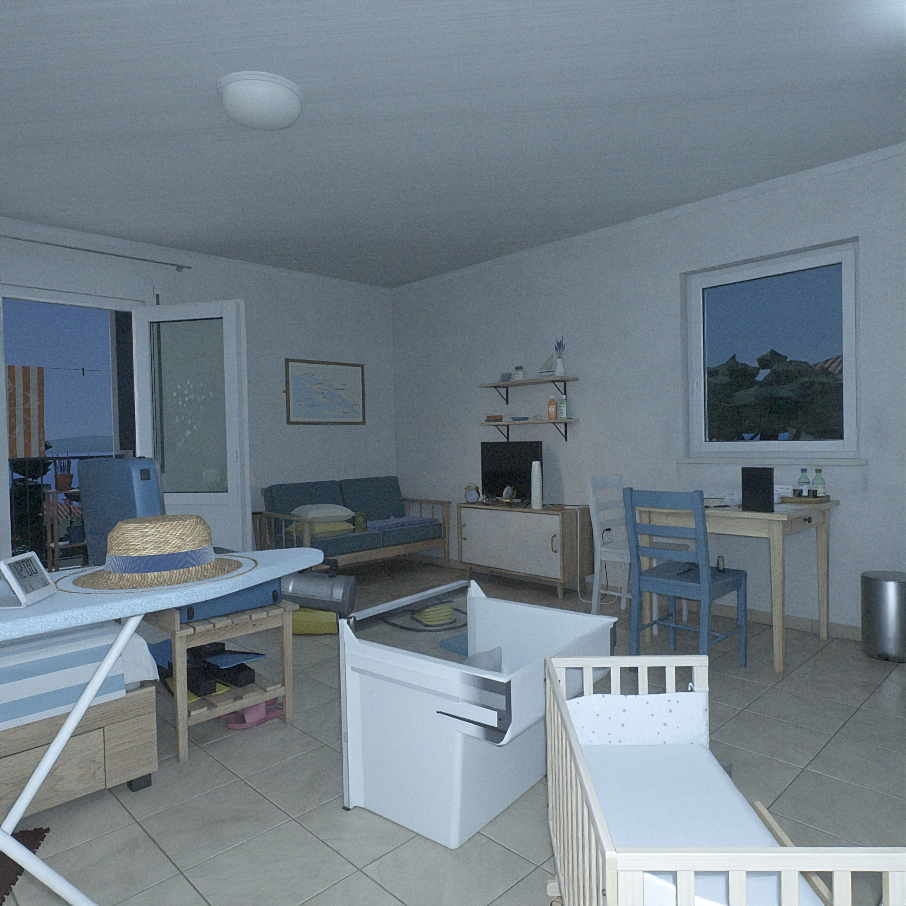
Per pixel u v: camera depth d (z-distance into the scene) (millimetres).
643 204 4019
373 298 6017
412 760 1855
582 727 1515
